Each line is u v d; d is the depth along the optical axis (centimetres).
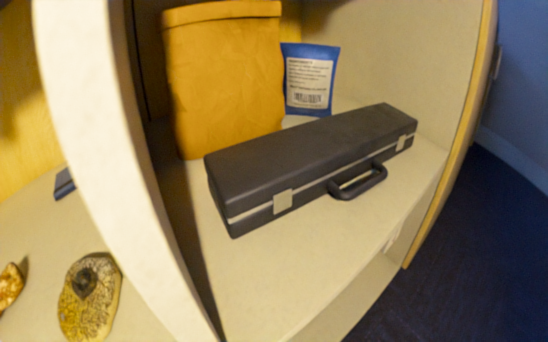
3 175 23.3
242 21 34.8
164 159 38.0
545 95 88.0
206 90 33.3
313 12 61.9
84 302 14.7
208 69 32.1
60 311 13.0
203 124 34.9
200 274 22.1
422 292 66.7
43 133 30.9
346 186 33.6
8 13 12.7
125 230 5.2
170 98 33.1
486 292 60.7
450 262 74.4
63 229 23.4
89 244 22.6
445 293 64.7
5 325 8.2
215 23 32.5
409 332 56.7
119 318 16.7
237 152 29.1
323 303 20.4
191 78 31.1
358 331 59.2
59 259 19.6
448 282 67.8
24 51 20.5
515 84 111.7
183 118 33.4
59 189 28.5
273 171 26.2
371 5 46.5
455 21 32.0
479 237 81.9
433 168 37.7
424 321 58.5
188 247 24.6
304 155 28.8
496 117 136.1
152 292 6.6
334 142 31.5
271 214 27.0
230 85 34.2
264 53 35.6
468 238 82.4
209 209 29.4
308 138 32.1
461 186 111.3
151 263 6.2
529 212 89.9
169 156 38.8
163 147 41.2
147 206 5.5
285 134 32.9
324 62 41.0
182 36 30.4
